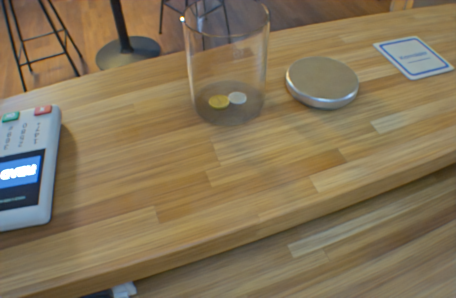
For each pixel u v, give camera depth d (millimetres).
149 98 452
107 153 394
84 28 2632
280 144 399
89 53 2401
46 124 392
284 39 536
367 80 471
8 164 353
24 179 340
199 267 473
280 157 387
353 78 441
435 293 436
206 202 352
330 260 475
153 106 442
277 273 466
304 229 507
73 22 2706
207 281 460
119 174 375
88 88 469
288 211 344
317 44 527
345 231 503
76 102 451
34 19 2787
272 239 498
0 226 315
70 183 368
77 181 369
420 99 447
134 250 319
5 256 312
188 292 450
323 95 420
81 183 368
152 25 2614
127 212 345
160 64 498
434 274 454
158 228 334
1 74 2294
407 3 1927
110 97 455
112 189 363
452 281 445
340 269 466
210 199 354
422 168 392
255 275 464
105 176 373
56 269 306
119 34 2221
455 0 1698
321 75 445
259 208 347
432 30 563
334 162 381
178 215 343
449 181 554
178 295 448
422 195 538
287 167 378
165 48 2406
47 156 363
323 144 398
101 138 409
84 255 315
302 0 2850
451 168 571
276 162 383
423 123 418
